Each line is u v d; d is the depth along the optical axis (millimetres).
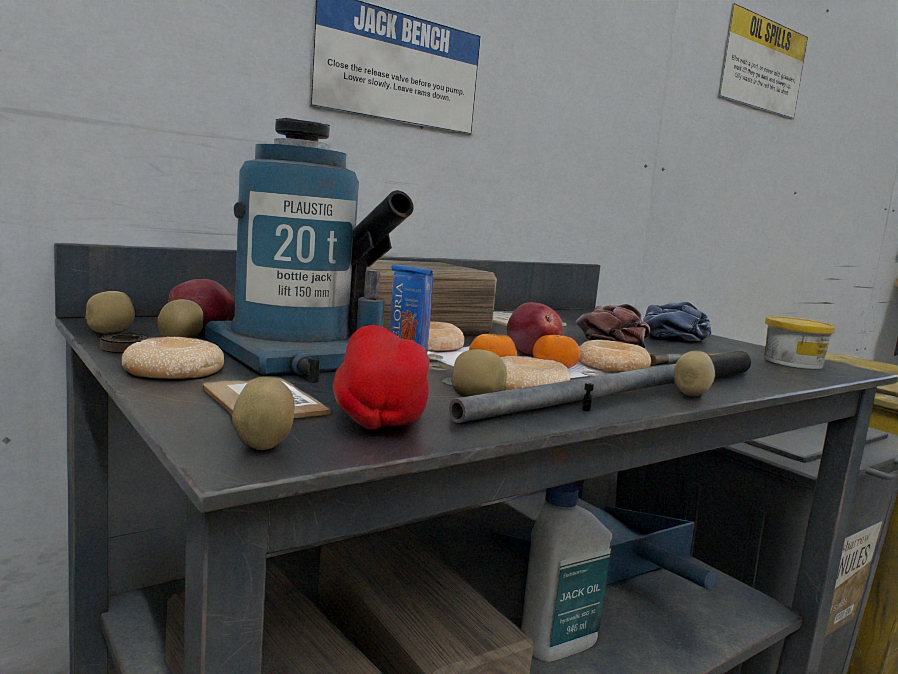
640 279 1526
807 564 1019
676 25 1431
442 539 1165
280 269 682
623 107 1385
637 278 1524
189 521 437
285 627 742
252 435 440
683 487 1317
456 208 1188
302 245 680
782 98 1710
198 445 456
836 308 2124
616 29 1330
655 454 684
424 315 628
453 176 1171
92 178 849
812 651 1022
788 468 1136
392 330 635
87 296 834
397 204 692
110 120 848
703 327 1071
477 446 505
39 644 921
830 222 1993
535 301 1287
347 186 700
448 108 1133
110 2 824
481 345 741
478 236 1229
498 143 1214
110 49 833
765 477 1181
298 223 675
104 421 838
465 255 1220
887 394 1493
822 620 1021
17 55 780
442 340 816
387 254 1124
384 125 1074
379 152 1078
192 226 932
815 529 1007
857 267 2155
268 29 940
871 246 2184
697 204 1596
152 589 945
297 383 631
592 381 657
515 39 1191
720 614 1012
